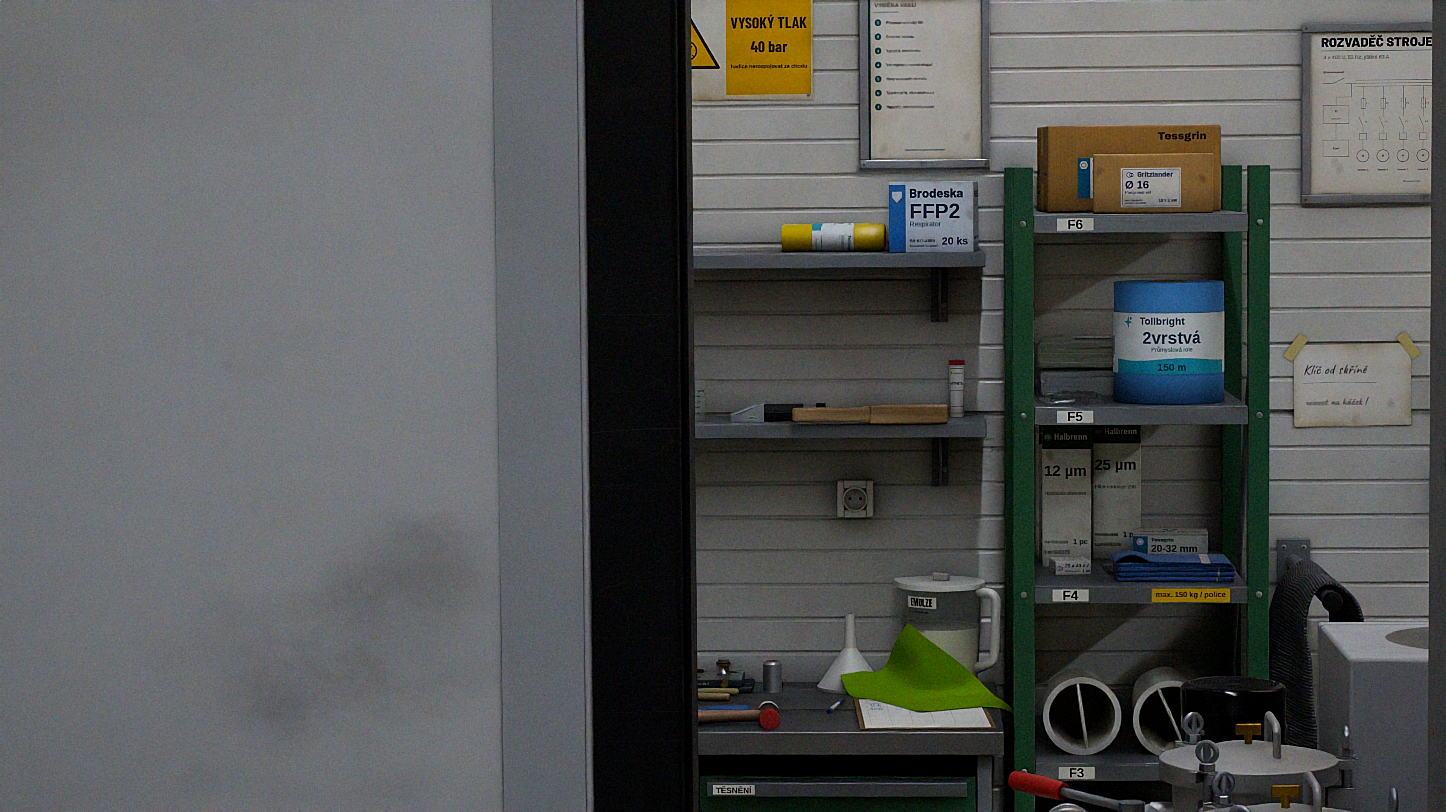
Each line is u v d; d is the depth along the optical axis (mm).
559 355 1815
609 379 1813
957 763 6054
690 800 1834
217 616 1845
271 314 1830
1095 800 4045
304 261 1826
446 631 1833
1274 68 6023
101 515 1846
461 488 1827
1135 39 6032
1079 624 6114
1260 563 5576
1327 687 4477
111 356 1839
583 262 1812
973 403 6096
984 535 6112
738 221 6096
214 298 1832
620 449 1815
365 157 1818
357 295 1824
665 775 1826
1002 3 6041
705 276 6107
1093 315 6072
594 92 1802
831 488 6122
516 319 1816
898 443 6109
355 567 1835
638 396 1812
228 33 1820
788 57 6068
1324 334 6051
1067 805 4509
